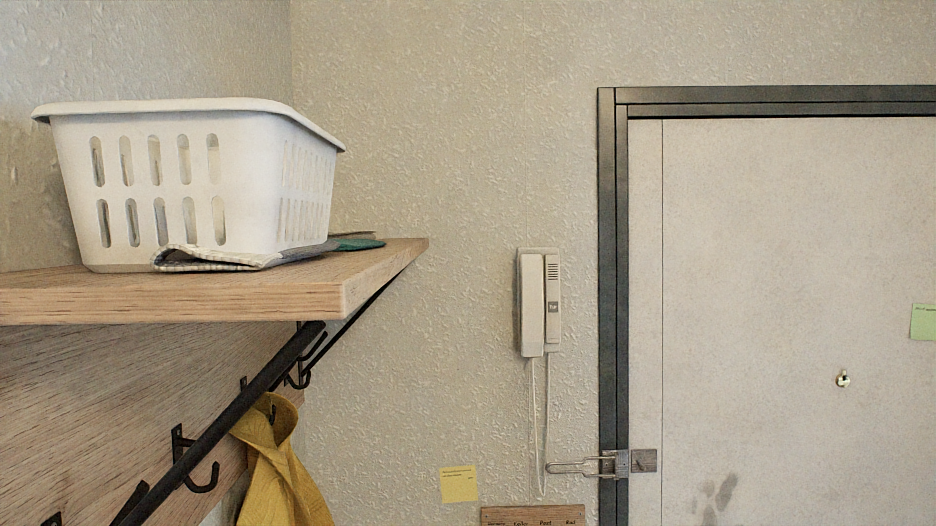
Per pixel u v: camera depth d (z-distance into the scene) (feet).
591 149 4.179
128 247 1.338
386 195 4.188
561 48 4.137
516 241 4.212
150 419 2.025
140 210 1.324
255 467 2.773
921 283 4.248
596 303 4.241
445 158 4.176
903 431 4.310
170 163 1.307
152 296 1.046
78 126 1.292
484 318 4.242
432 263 4.218
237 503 2.970
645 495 4.325
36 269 1.530
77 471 1.625
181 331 2.271
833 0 4.129
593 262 4.224
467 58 4.137
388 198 4.190
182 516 2.236
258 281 1.083
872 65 4.156
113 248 1.338
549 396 4.224
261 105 1.274
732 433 4.302
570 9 4.122
